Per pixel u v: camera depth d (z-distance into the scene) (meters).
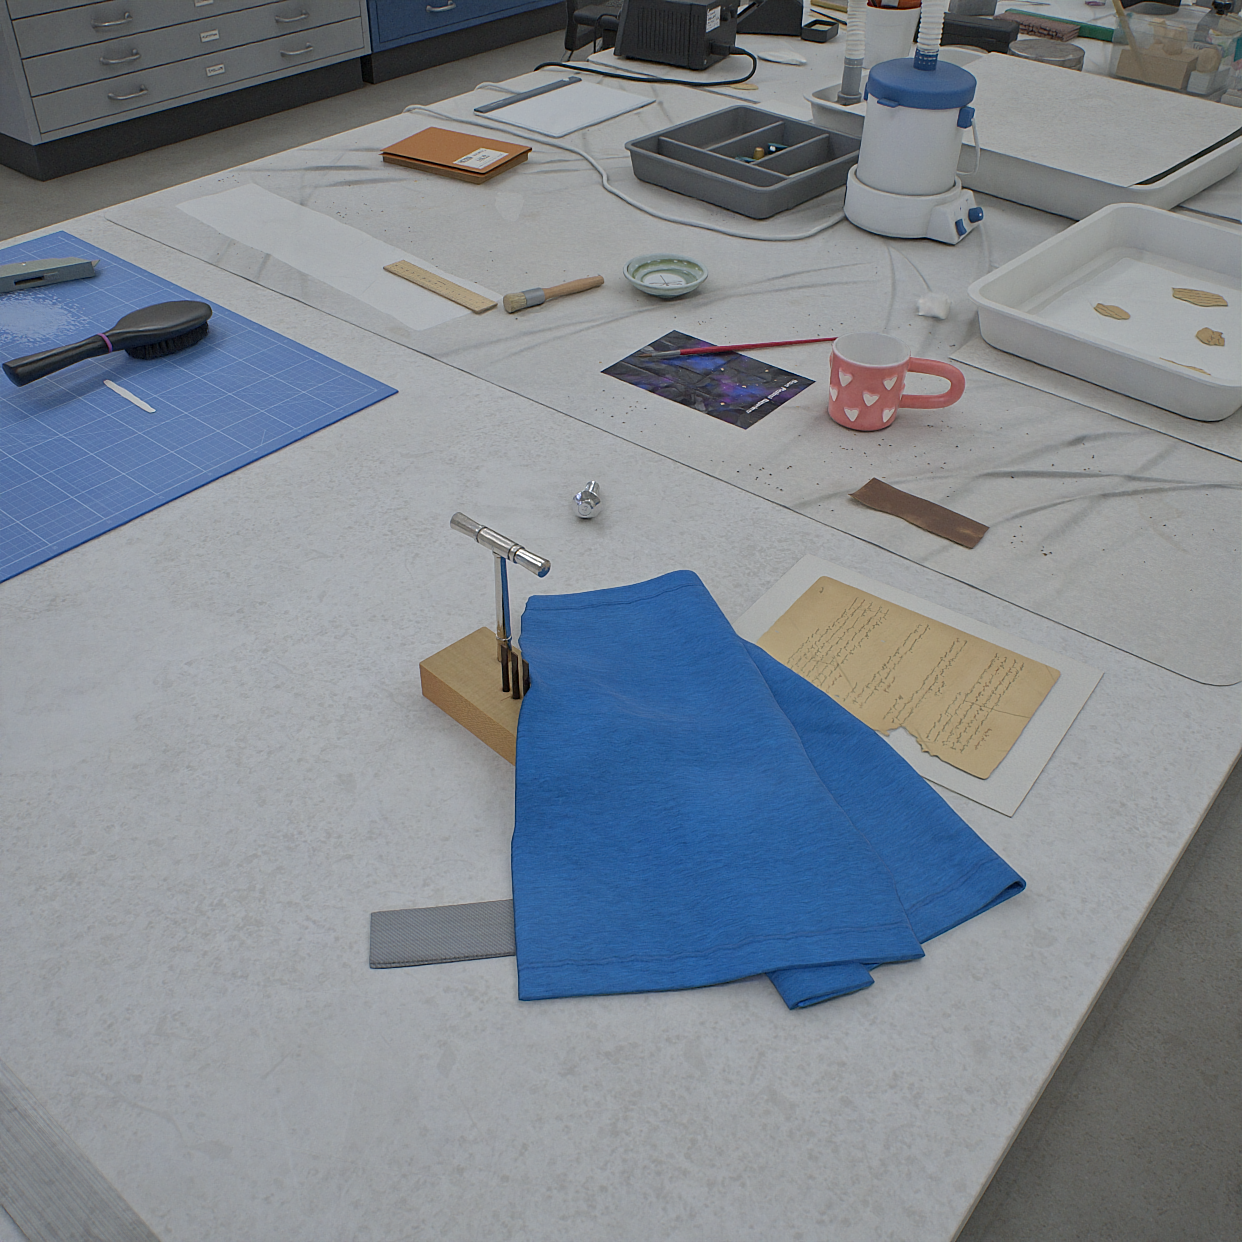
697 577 0.987
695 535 1.068
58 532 1.048
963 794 0.838
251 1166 0.632
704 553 1.048
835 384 1.192
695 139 1.791
